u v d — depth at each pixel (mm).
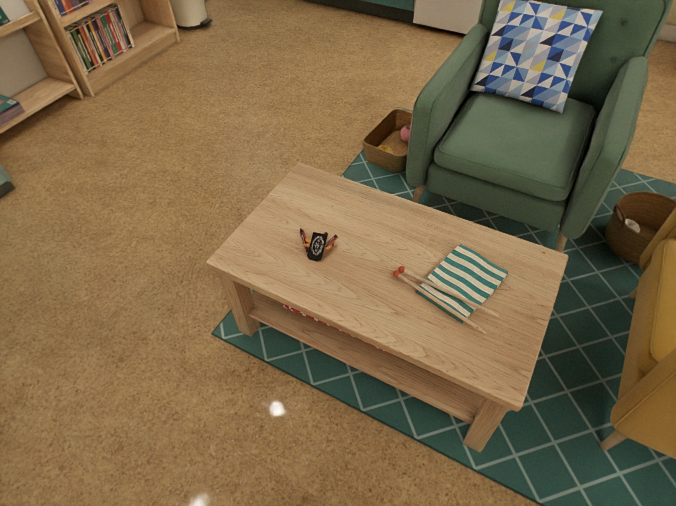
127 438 1568
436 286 1375
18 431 1590
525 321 1323
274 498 1442
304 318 1686
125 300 1929
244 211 2250
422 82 2963
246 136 2634
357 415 1603
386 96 2868
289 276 1442
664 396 1155
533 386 1652
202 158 2516
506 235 1533
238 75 3062
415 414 1596
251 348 1770
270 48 3289
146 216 2241
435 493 1442
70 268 2044
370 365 1563
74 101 2901
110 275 2015
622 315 1831
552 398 1622
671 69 3004
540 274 1428
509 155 1793
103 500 1448
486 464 1488
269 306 1722
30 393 1677
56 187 2388
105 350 1782
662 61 3071
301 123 2704
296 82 2992
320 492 1450
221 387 1677
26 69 2783
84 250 2110
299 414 1609
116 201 2313
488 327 1313
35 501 1449
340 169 2435
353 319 1338
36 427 1598
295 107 2811
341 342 1620
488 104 2000
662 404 1175
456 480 1464
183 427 1588
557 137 1848
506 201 1885
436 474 1477
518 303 1362
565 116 1960
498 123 1918
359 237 1540
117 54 3045
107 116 2789
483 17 2097
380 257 1484
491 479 1461
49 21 2602
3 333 1839
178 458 1523
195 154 2539
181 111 2807
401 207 1626
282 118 2740
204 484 1471
